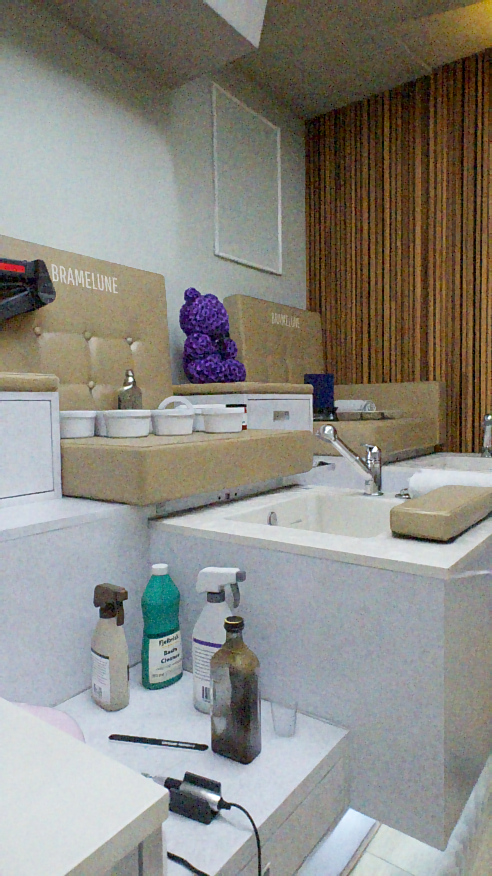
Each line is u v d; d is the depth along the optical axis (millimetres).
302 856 850
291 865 824
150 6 1762
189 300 2118
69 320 1724
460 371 2754
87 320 1786
